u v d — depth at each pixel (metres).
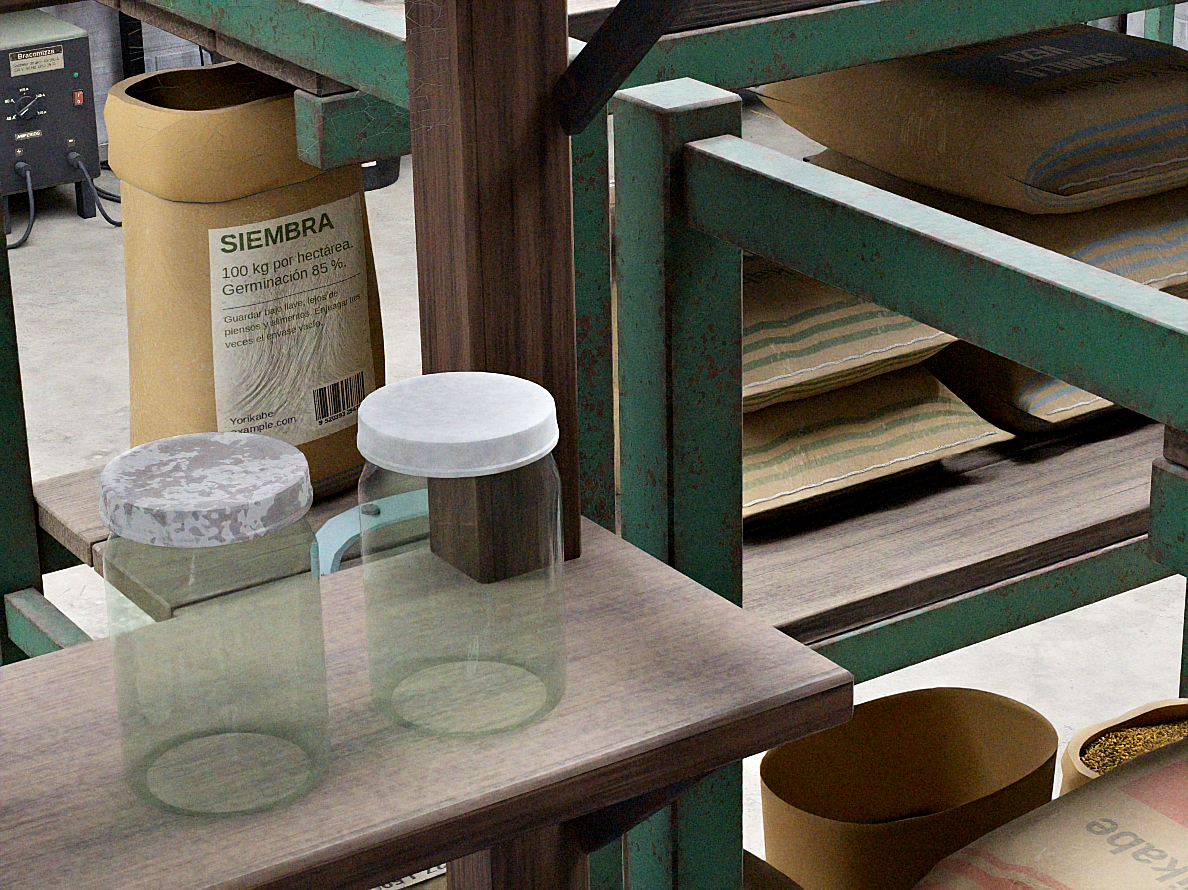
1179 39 5.847
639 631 1.072
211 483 0.921
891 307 1.023
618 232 1.156
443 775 0.968
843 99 2.110
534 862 1.176
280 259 1.875
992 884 2.087
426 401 0.987
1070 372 0.946
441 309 1.091
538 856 1.176
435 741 0.992
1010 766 2.506
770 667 1.041
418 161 1.080
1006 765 2.509
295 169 1.855
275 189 1.858
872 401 1.926
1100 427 2.066
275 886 0.913
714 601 1.096
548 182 1.072
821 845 2.308
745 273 1.887
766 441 1.877
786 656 1.049
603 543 1.151
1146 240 2.012
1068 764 2.571
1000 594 1.863
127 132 1.832
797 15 1.615
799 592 1.804
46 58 5.806
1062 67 2.056
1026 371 2.010
